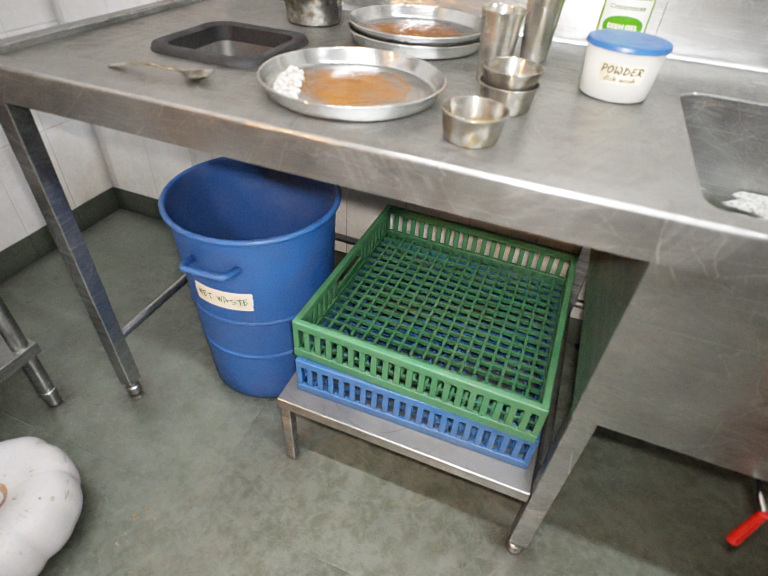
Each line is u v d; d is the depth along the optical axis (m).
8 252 1.639
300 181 1.284
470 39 0.905
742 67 0.972
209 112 0.633
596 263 0.911
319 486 1.162
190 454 1.207
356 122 0.665
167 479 1.156
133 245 1.840
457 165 0.551
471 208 0.571
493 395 0.855
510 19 0.742
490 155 0.608
